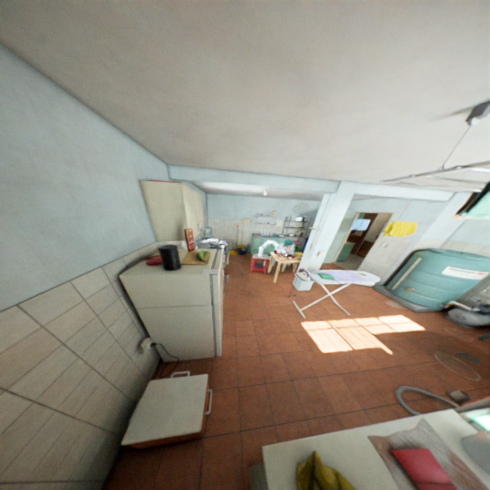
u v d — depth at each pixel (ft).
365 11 0.911
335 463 1.477
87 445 2.064
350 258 15.636
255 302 7.259
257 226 14.716
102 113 2.105
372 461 1.501
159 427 2.483
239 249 15.135
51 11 0.995
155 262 2.859
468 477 1.437
